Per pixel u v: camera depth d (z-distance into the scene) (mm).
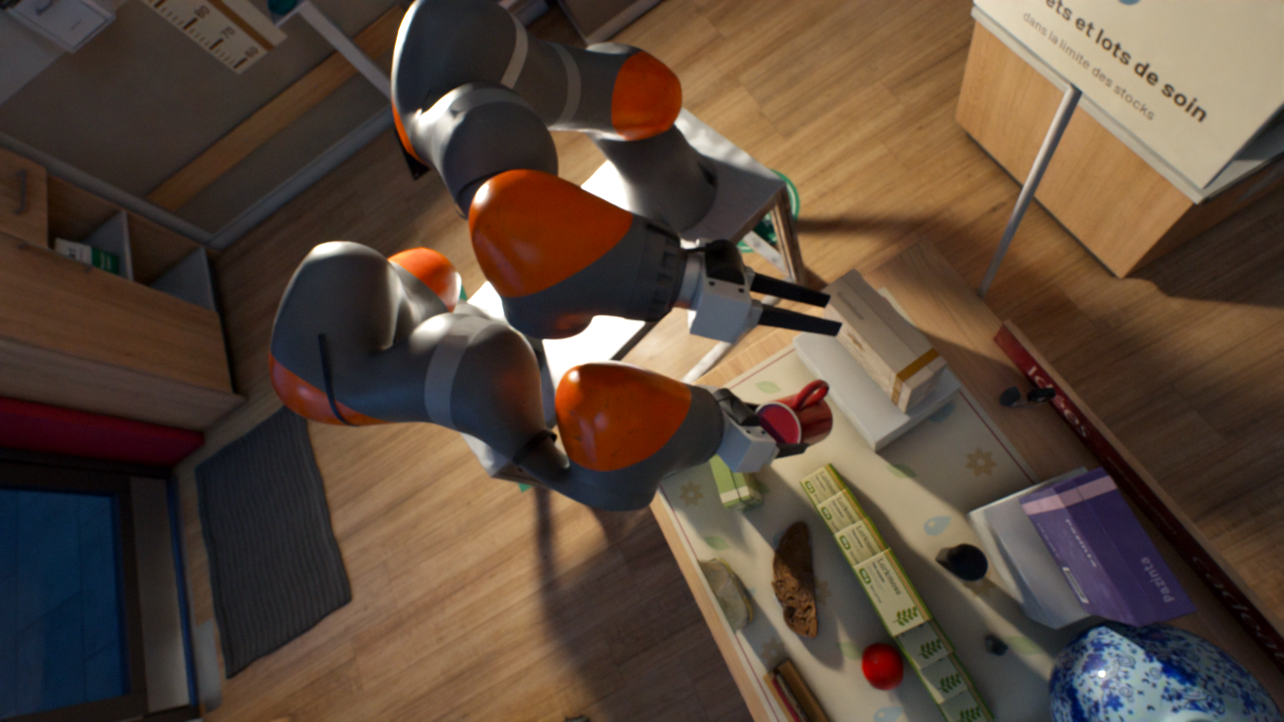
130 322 2317
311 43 2466
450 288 1125
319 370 704
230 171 2745
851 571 989
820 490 1009
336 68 2575
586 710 1801
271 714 2143
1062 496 653
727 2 2463
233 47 2351
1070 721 704
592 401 594
